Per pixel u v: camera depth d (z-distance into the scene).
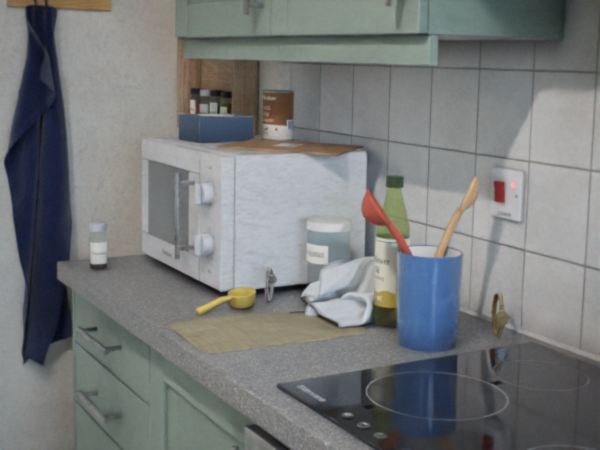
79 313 2.324
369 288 1.959
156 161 2.289
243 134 2.314
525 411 1.390
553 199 1.735
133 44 3.096
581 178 1.675
